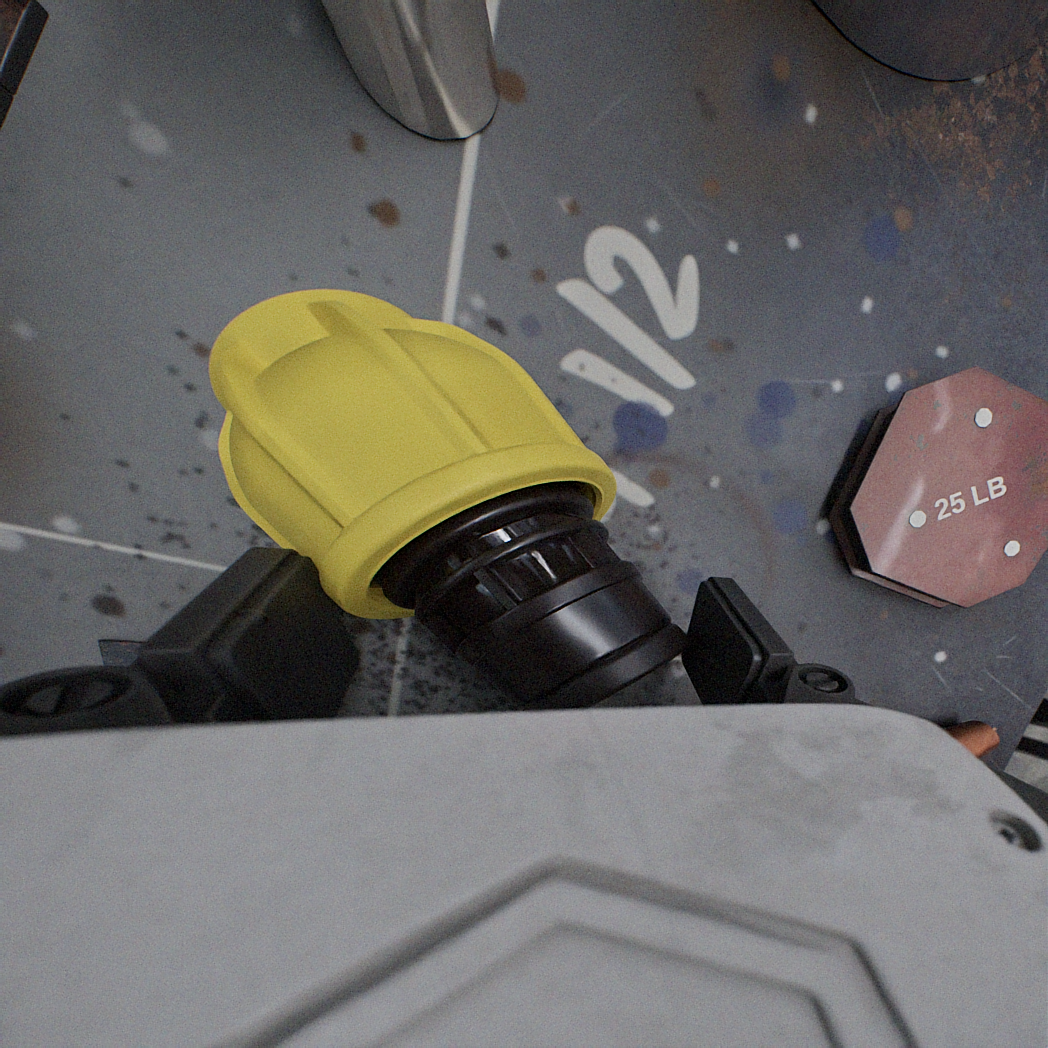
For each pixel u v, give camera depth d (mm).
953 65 114
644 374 125
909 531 143
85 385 102
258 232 100
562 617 86
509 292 113
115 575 114
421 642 134
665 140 110
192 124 93
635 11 102
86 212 94
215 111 93
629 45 103
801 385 134
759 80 110
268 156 97
